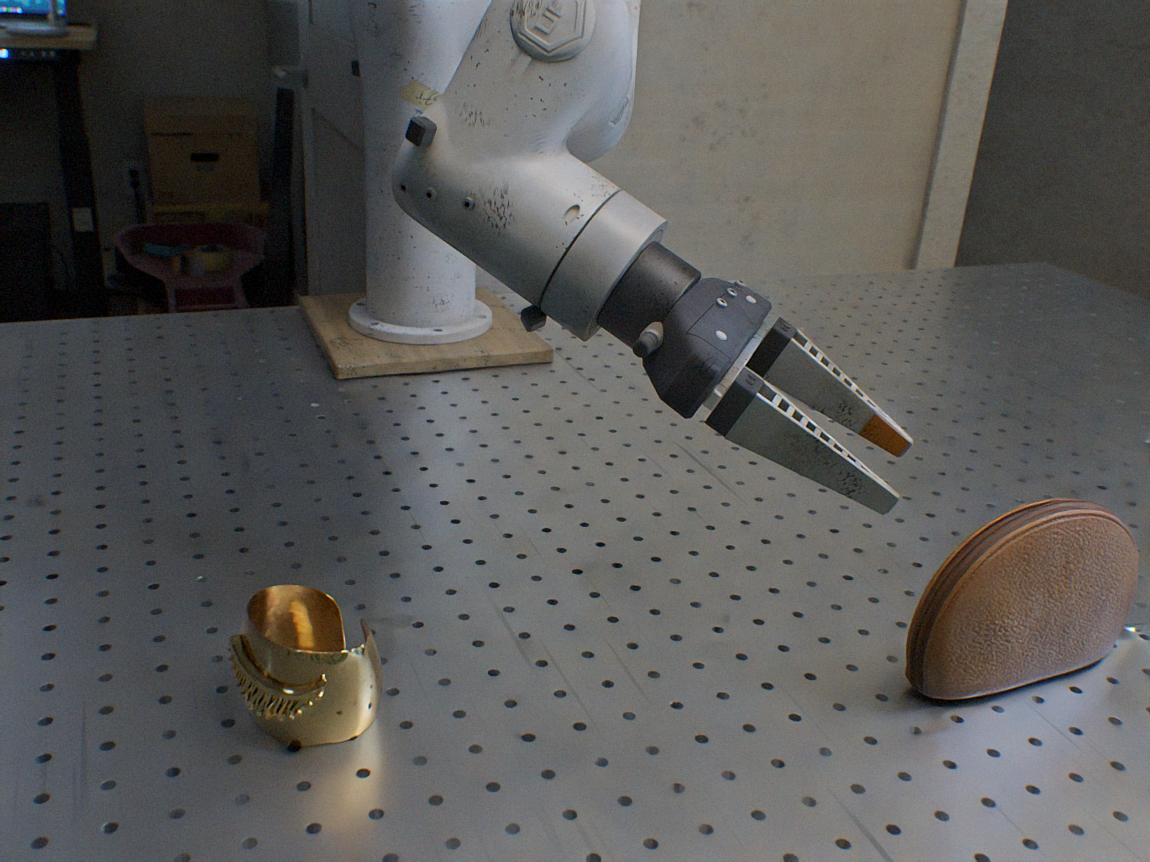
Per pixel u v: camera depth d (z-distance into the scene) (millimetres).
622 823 453
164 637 552
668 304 542
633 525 686
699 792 473
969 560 517
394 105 861
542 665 554
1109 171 2653
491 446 780
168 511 667
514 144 540
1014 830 463
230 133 3395
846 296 1181
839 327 1080
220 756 475
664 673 549
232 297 2748
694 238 1518
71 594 580
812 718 523
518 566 633
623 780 477
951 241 1664
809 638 584
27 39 2885
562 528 677
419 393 861
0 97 3567
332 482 715
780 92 1477
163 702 510
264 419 798
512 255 548
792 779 484
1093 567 544
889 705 536
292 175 3507
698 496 728
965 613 517
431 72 848
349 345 912
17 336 921
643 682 541
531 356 931
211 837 433
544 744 495
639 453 784
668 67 1405
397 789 463
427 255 908
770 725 517
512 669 544
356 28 856
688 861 437
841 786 481
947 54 1547
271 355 917
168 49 3687
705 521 697
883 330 1080
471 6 850
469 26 858
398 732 496
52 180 3718
